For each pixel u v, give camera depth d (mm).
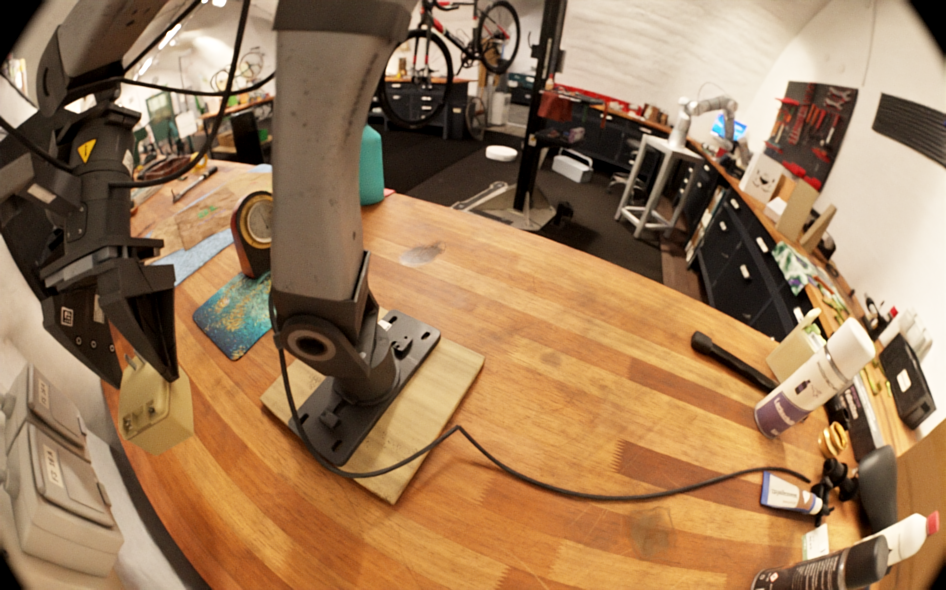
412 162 2995
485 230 555
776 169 1100
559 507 244
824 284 645
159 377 143
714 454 276
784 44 1107
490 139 3906
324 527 208
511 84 6529
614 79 2957
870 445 190
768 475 241
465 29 3103
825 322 530
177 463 205
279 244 147
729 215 1500
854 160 676
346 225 163
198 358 303
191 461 213
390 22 80
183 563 190
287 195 127
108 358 122
